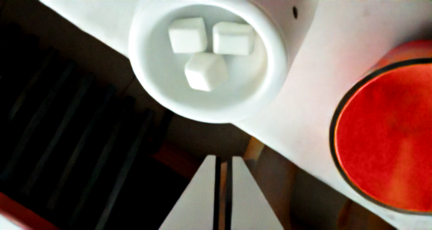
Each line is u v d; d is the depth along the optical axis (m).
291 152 0.665
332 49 0.590
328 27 0.578
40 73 1.355
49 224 1.078
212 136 1.675
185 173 1.670
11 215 1.049
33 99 1.444
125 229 1.500
